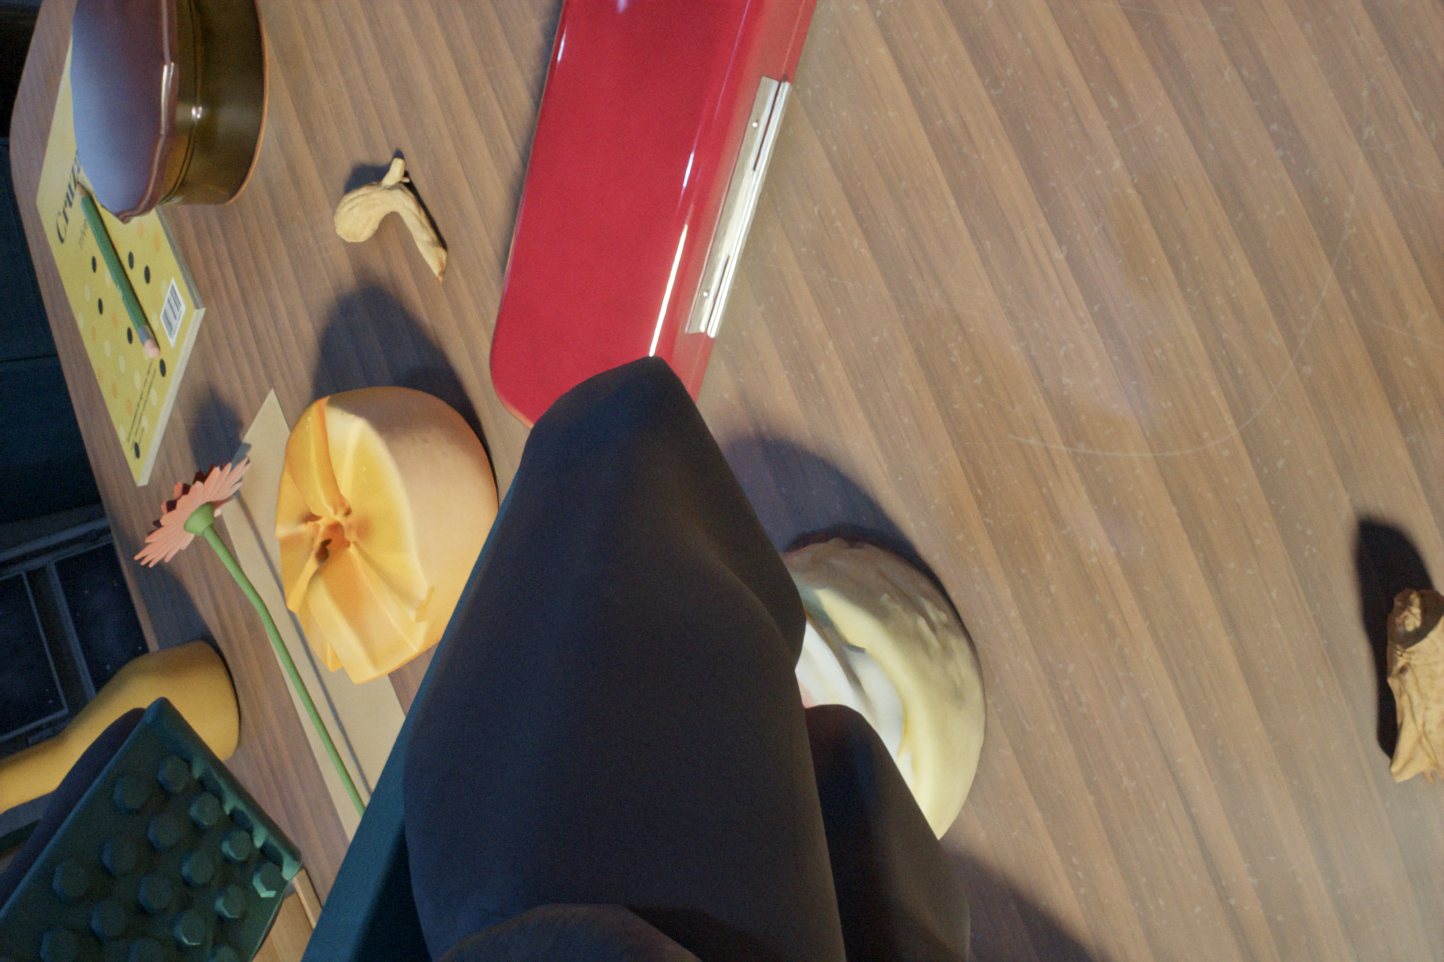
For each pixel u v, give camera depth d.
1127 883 0.215
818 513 0.250
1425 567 0.169
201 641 0.479
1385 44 0.159
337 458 0.292
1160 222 0.190
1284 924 0.194
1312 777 0.187
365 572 0.309
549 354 0.254
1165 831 0.208
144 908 0.069
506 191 0.301
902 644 0.205
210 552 0.468
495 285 0.311
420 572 0.286
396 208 0.323
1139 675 0.207
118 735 0.074
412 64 0.319
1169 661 0.202
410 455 0.288
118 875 0.068
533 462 0.053
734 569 0.054
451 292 0.325
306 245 0.374
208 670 0.464
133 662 0.450
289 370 0.395
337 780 0.424
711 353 0.259
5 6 1.850
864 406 0.237
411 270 0.336
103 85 0.364
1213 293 0.186
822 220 0.236
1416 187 0.160
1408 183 0.161
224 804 0.079
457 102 0.308
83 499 1.967
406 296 0.340
